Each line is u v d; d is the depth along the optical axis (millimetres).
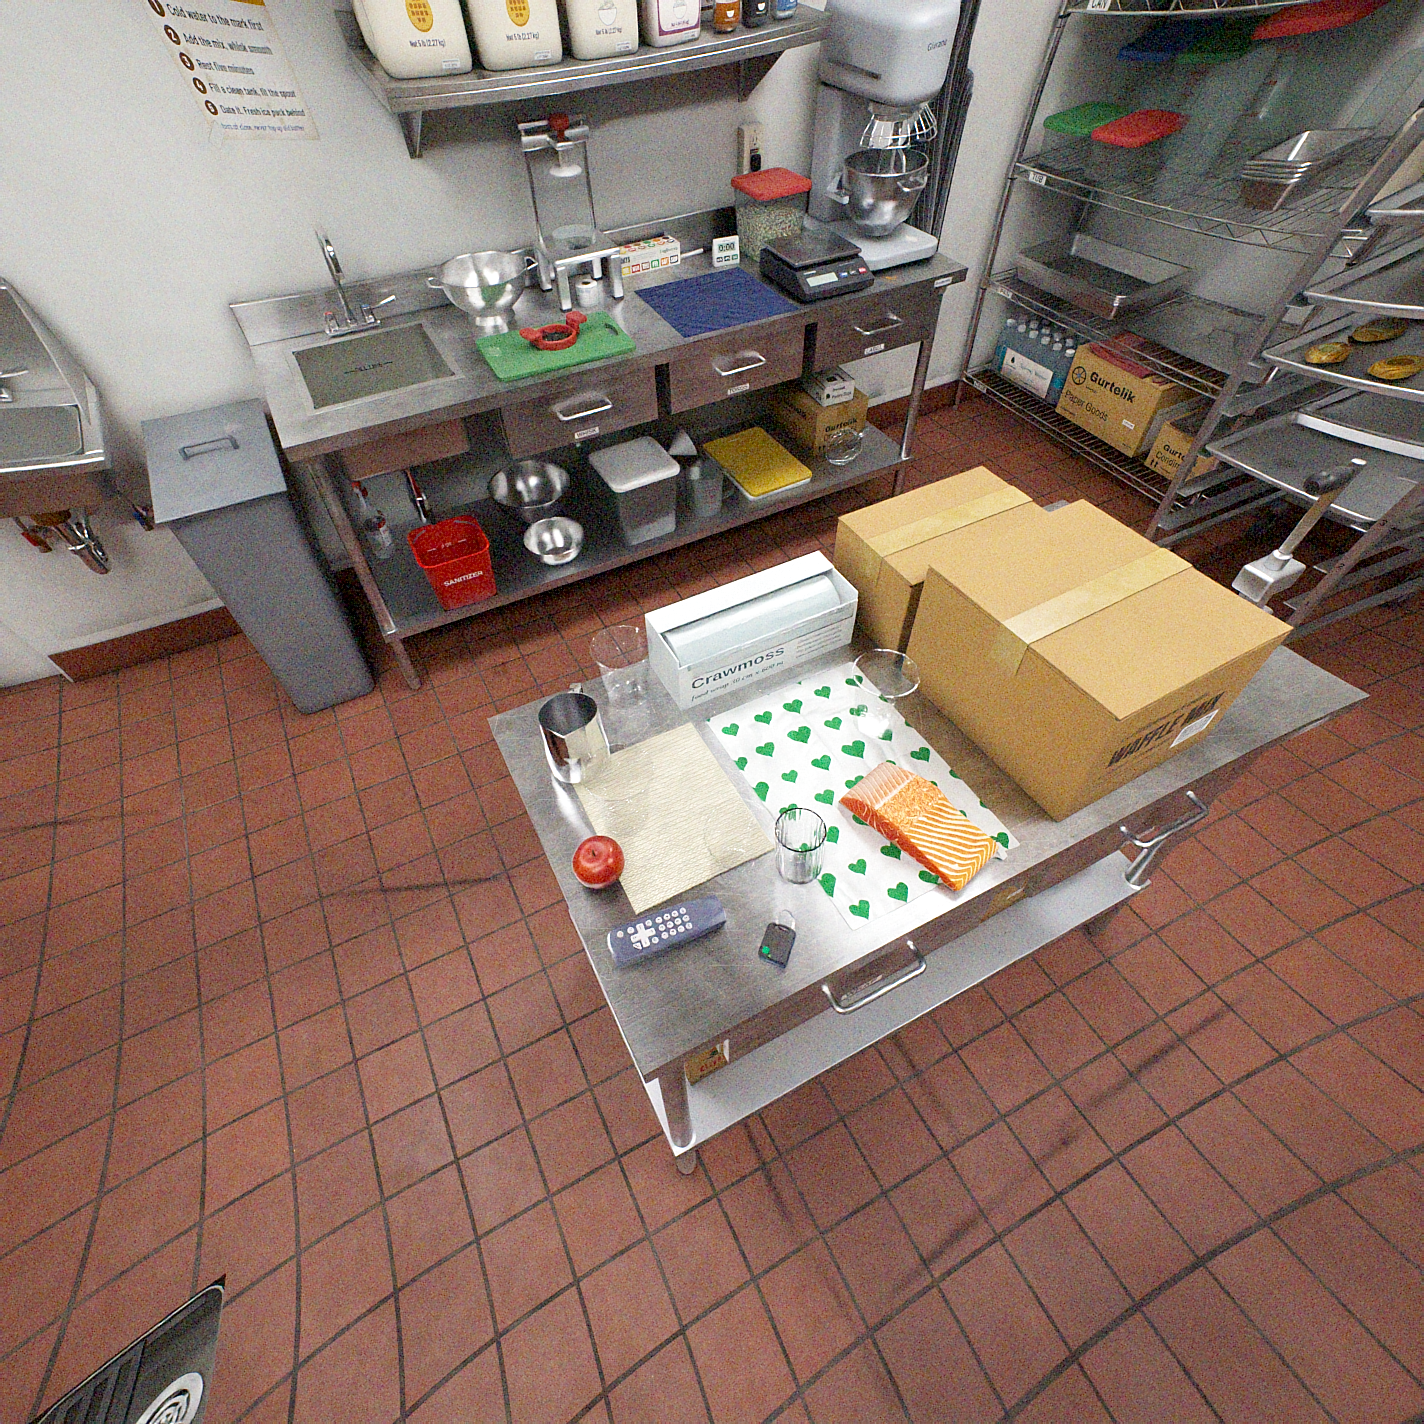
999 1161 1617
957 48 2508
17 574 2340
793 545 2973
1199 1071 1723
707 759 1184
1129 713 931
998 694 1100
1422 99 2493
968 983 1597
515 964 1923
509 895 2045
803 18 2059
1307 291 2032
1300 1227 1575
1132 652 995
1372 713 2351
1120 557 1117
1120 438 2962
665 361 2115
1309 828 2105
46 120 1858
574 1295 1498
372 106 1995
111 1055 1826
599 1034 1807
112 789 2316
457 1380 1443
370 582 2202
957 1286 1493
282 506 1989
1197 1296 1505
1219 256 2856
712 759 1184
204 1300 1555
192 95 1888
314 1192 1625
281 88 1923
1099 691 955
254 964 1946
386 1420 1428
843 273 2254
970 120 2733
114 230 1960
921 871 1054
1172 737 1090
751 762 1182
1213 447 2337
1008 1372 1432
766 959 972
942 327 3271
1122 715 929
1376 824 2112
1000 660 1067
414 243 2203
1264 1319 1500
